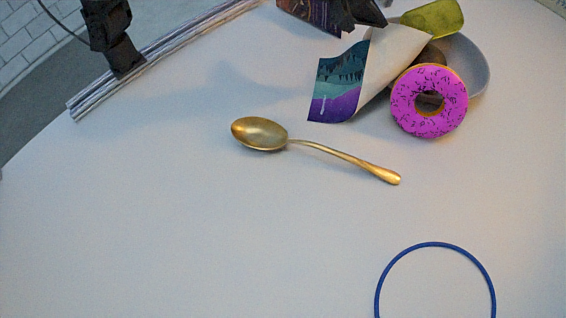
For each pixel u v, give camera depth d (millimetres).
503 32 494
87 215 358
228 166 377
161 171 384
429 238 297
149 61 508
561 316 212
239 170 372
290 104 424
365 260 294
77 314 282
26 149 451
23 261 323
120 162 402
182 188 366
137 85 496
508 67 432
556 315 215
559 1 519
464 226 297
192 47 538
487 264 269
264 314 275
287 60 481
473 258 271
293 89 441
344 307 270
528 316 225
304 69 464
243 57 499
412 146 364
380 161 357
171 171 382
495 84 411
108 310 285
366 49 404
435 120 338
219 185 363
